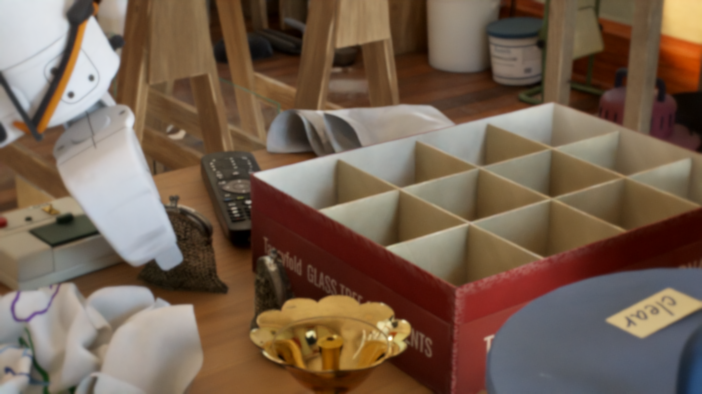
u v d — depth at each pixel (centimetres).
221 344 87.7
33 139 343.3
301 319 76.8
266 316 75.7
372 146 102.0
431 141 105.8
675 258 90.4
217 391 81.8
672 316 59.3
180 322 77.1
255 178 95.1
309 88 266.1
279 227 93.6
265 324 75.1
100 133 86.8
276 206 93.4
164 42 234.4
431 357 81.3
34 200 284.6
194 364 77.7
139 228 83.5
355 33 262.5
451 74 406.6
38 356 77.9
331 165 100.1
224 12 320.7
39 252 94.3
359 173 98.0
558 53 270.8
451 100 380.7
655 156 104.9
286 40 431.7
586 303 60.8
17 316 78.0
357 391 82.1
